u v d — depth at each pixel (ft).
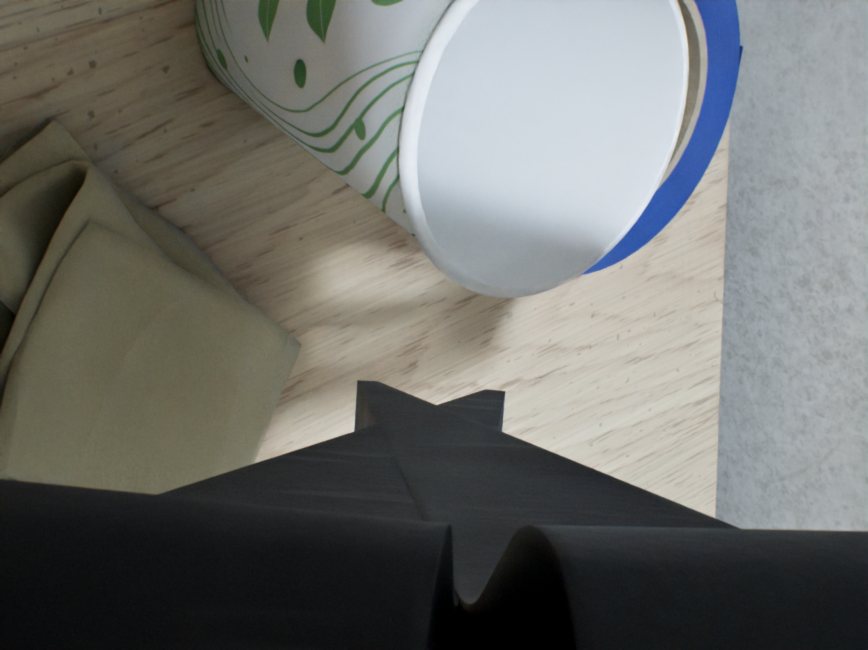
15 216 1.133
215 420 1.239
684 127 1.542
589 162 1.146
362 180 1.046
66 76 1.171
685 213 1.722
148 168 1.250
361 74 0.999
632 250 1.559
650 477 1.883
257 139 1.308
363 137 1.007
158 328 1.199
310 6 1.066
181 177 1.274
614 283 1.690
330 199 1.385
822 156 1.744
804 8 1.683
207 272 1.263
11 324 1.152
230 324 1.240
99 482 1.151
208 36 1.207
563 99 1.170
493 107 1.215
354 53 1.008
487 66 1.223
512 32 1.195
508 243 1.120
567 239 1.117
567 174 1.153
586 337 1.696
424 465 0.261
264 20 1.115
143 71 1.212
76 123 1.192
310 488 0.237
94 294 1.156
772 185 1.829
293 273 1.391
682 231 1.731
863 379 1.826
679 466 1.914
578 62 1.153
